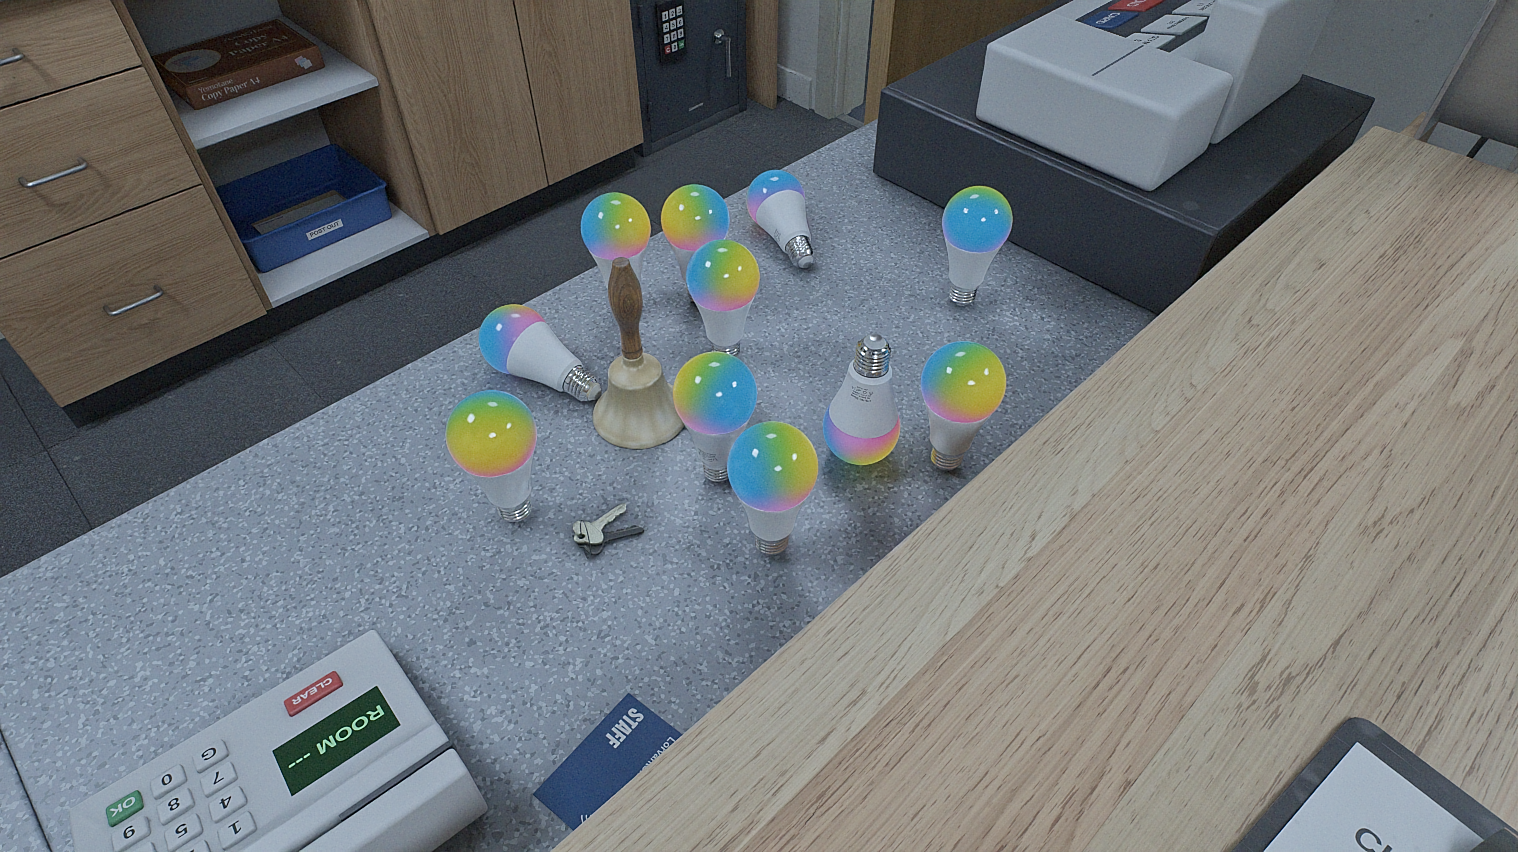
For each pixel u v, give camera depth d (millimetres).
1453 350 651
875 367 674
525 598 662
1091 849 416
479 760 579
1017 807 429
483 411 619
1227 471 572
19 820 553
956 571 521
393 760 515
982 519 547
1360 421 602
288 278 2209
